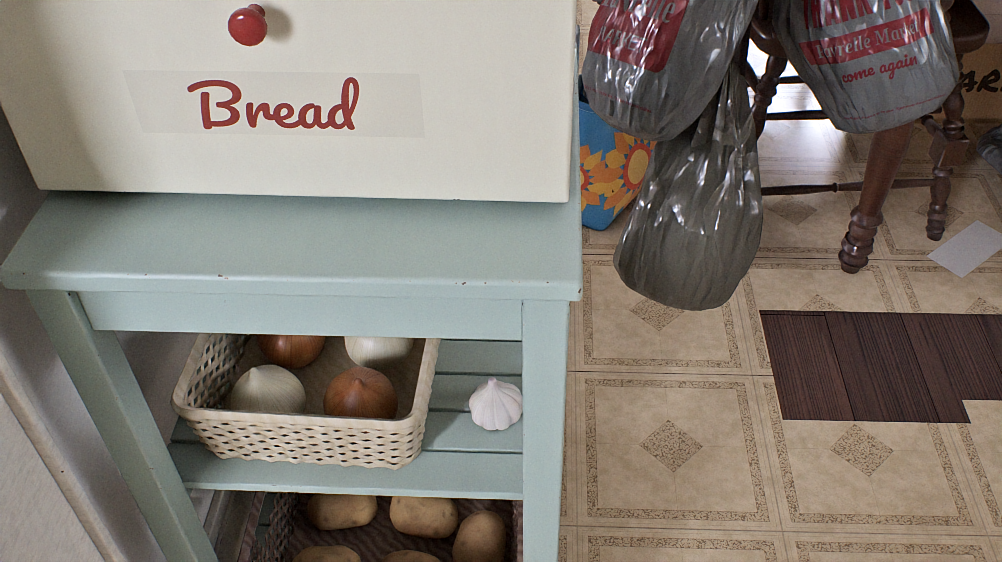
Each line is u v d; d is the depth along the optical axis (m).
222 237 0.659
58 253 0.650
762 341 1.626
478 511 1.168
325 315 0.673
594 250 1.812
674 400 1.532
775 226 1.856
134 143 0.644
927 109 1.250
